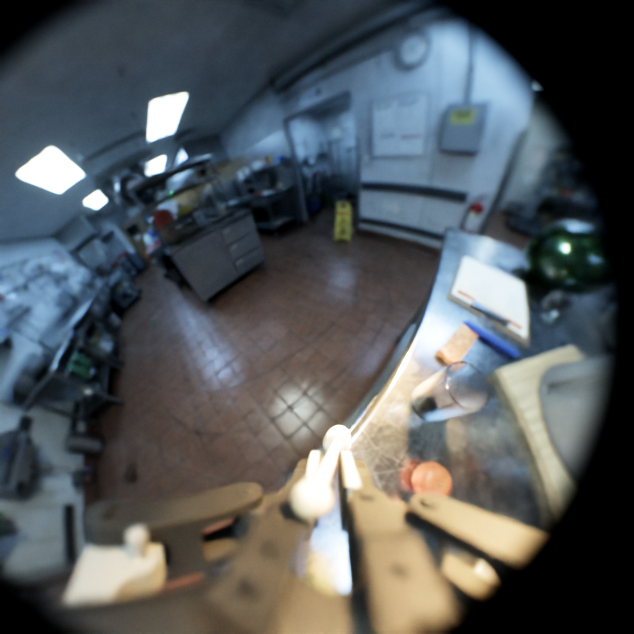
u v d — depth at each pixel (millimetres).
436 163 724
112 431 1223
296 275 1948
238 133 2271
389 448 148
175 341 1870
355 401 860
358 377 952
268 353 1347
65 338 1228
